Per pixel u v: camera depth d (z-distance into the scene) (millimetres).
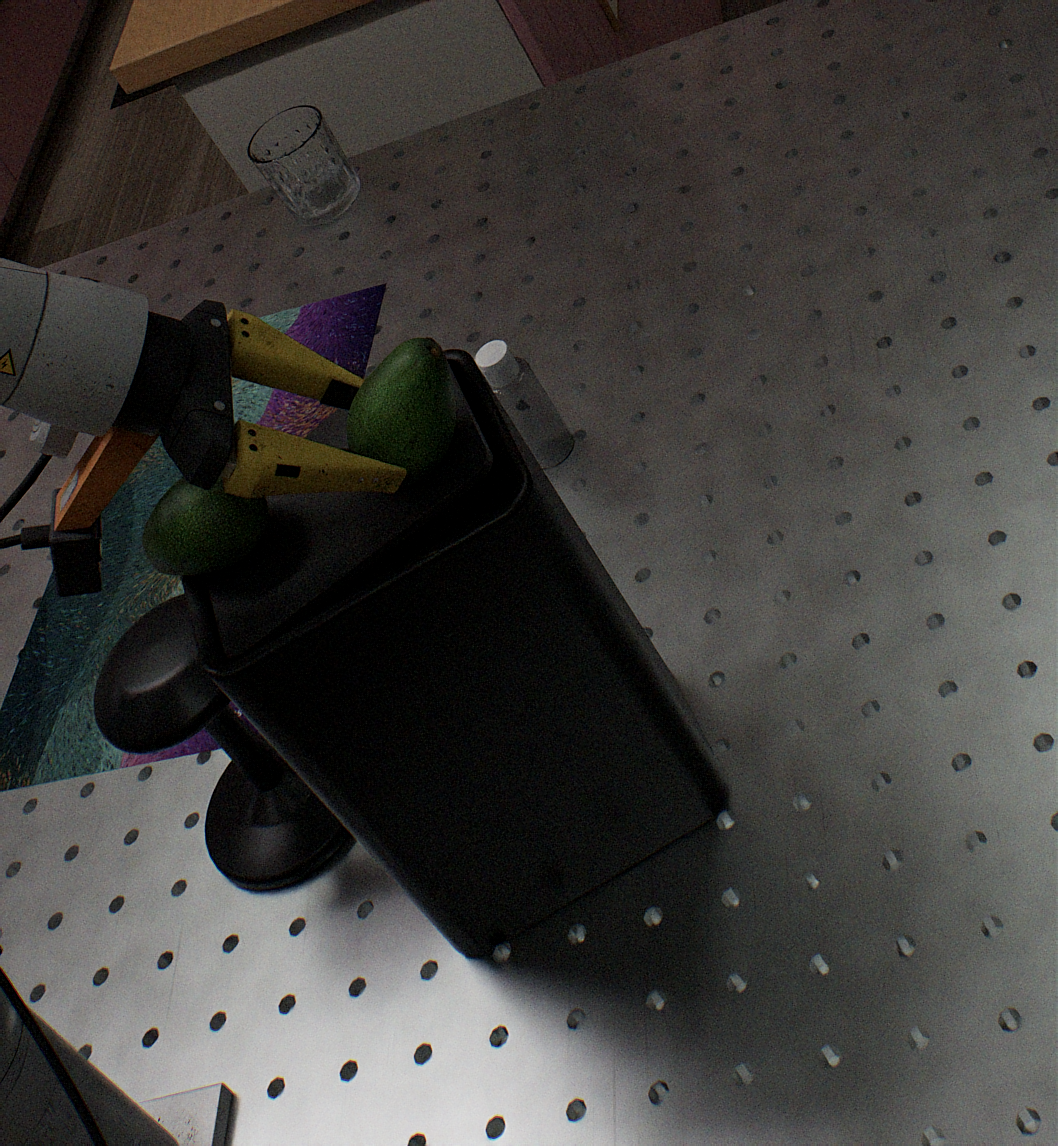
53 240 3739
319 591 1022
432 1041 1163
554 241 1719
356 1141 1136
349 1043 1187
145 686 1227
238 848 1320
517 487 1027
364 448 1010
